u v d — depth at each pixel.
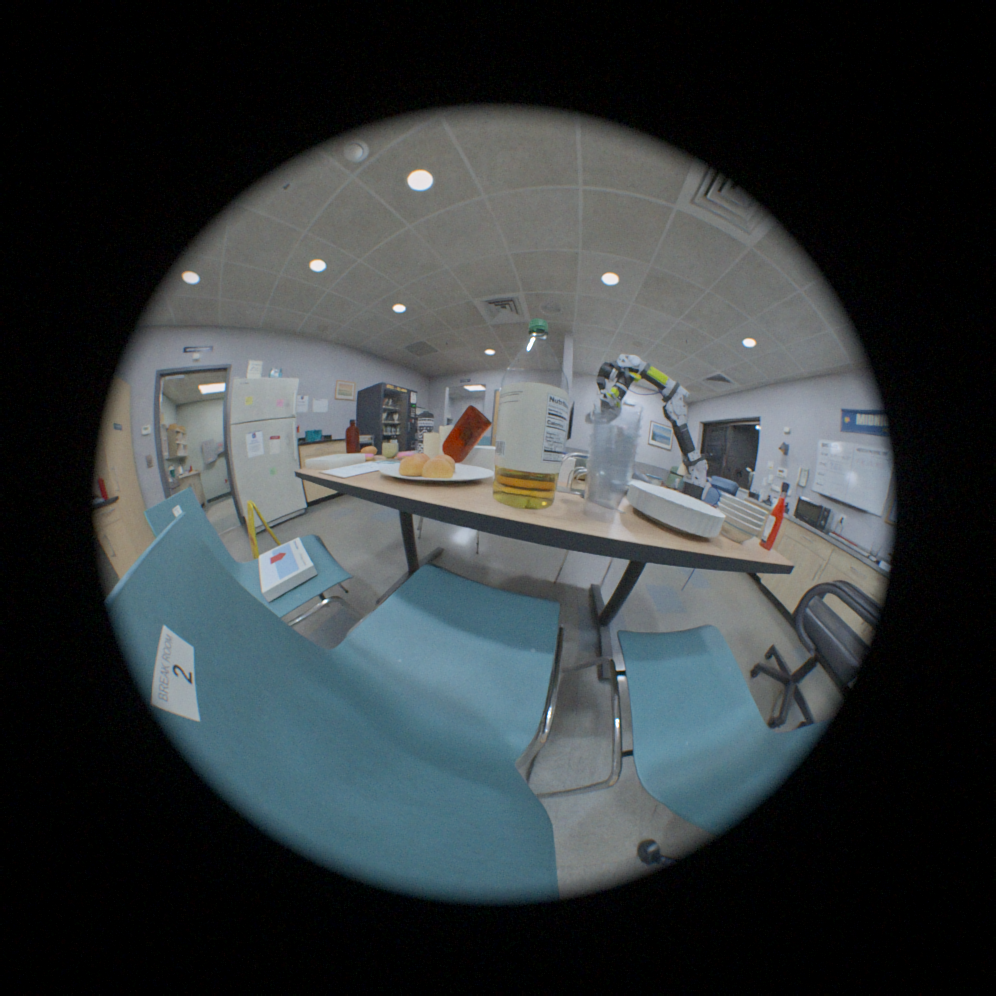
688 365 1.230
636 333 1.237
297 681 0.052
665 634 0.271
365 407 2.389
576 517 0.252
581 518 0.249
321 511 1.682
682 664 0.170
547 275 0.797
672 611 0.715
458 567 1.187
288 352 0.901
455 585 0.468
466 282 0.977
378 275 0.616
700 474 0.390
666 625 0.634
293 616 0.479
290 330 0.706
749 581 0.611
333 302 0.709
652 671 0.189
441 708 0.168
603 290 0.784
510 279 0.924
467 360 3.163
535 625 0.355
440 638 0.311
